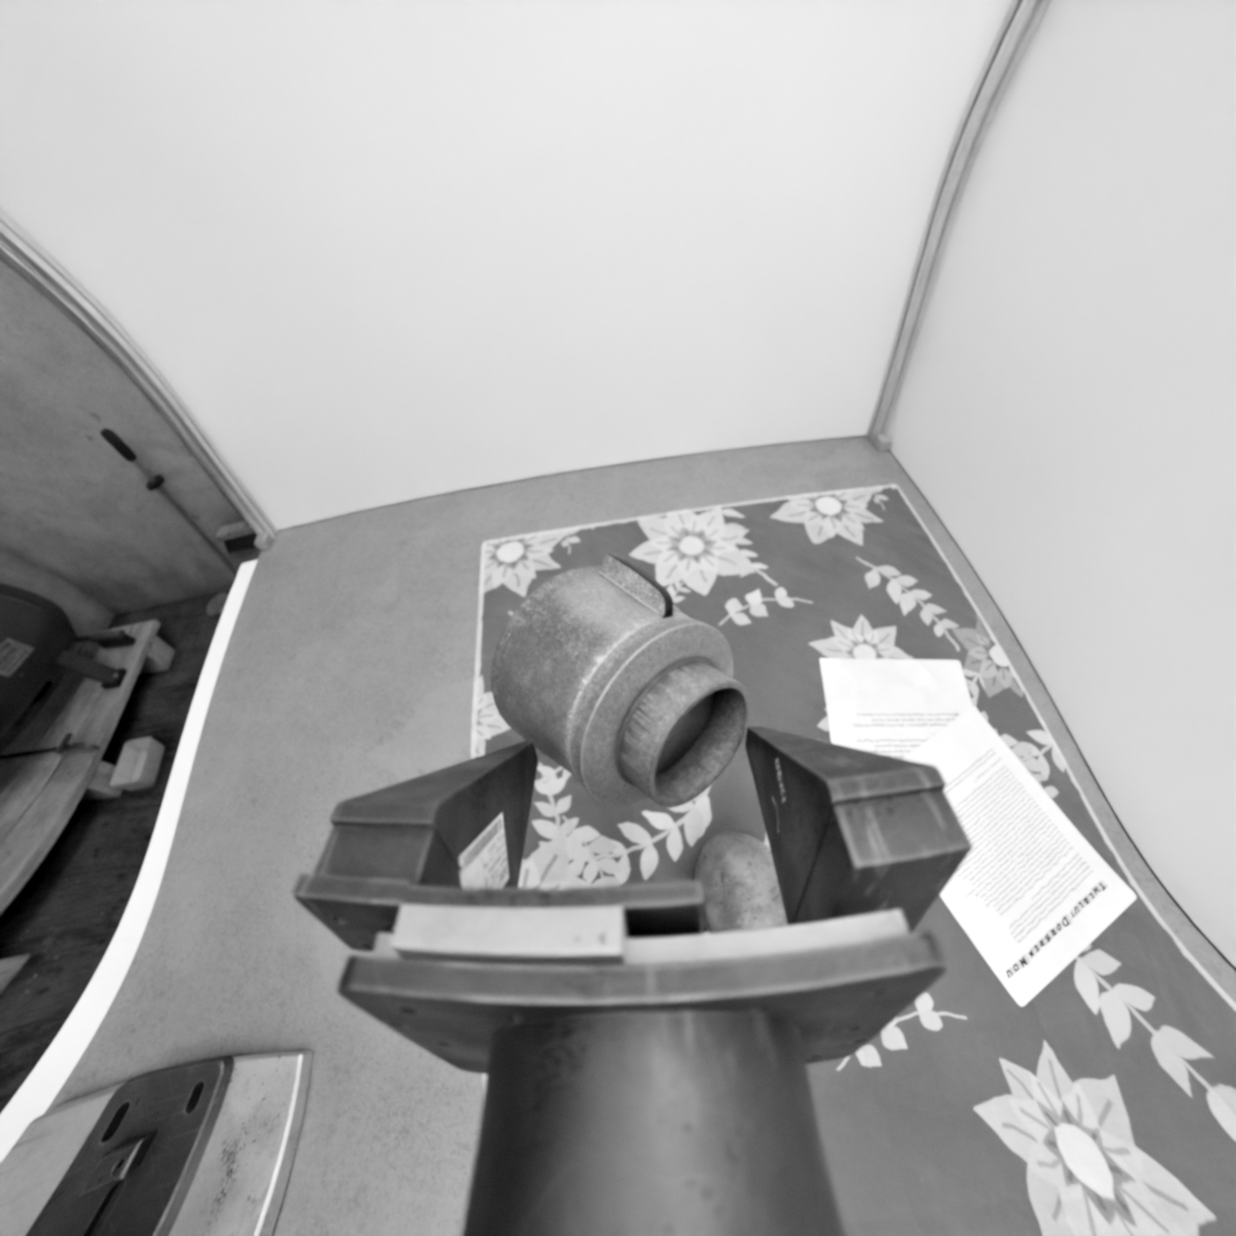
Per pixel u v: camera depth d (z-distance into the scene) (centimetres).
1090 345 32.7
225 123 31.9
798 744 14.2
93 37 29.6
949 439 53.0
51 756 126.8
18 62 30.4
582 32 30.8
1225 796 28.7
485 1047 8.9
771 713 45.4
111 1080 30.9
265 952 35.2
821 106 35.8
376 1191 26.6
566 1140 5.6
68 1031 32.9
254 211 35.9
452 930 7.7
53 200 34.2
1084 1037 28.4
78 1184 26.9
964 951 32.3
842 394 62.2
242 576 61.7
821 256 47.1
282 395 50.5
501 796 14.6
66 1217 26.4
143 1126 27.7
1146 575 31.8
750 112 35.8
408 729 46.9
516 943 7.5
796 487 62.5
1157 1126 26.4
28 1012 102.0
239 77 30.5
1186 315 27.0
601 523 60.8
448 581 57.4
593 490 64.5
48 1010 101.7
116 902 114.0
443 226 40.4
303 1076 29.5
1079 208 31.5
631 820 40.4
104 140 32.2
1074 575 38.8
